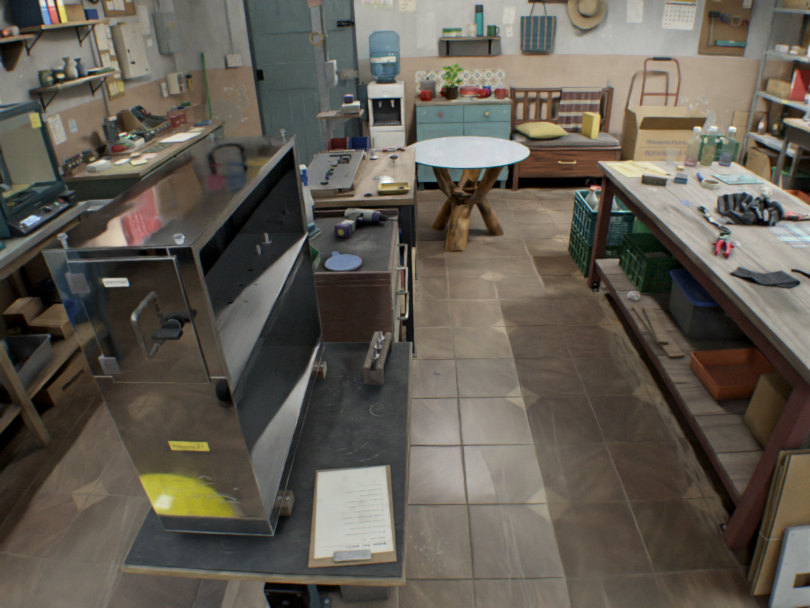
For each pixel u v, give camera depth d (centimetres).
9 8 249.6
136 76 369.8
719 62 445.7
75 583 155.7
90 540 170.3
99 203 293.4
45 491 189.3
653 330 228.4
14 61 249.8
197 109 487.5
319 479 109.6
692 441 199.9
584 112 451.5
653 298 258.6
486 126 443.0
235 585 134.6
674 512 172.0
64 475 196.3
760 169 438.3
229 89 477.3
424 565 161.1
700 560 155.3
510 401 226.9
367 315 166.9
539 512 176.3
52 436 215.7
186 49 459.0
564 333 270.2
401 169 254.6
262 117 490.2
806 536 132.9
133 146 344.2
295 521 101.0
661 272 258.3
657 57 433.5
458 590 153.2
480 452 202.0
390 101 437.4
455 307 297.4
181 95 462.8
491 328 277.3
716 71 450.0
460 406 225.6
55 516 178.8
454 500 182.7
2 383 200.3
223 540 97.3
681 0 421.1
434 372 246.9
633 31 437.6
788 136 367.5
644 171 260.5
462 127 444.3
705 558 155.7
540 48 443.7
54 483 192.6
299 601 108.7
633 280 273.2
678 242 188.9
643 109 448.4
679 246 188.2
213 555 94.5
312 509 103.4
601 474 189.0
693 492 178.6
